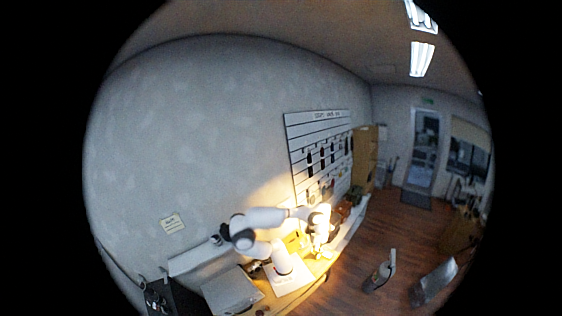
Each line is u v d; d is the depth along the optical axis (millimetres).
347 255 1542
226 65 557
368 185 2265
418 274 689
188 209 593
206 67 484
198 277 631
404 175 2426
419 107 1619
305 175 1194
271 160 940
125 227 250
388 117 2314
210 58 475
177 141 501
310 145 1161
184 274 546
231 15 288
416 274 714
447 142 1229
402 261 1053
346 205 1541
